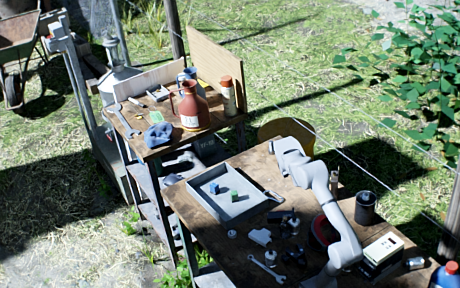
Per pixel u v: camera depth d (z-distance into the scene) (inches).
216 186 84.63
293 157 59.72
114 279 116.26
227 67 101.27
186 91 96.58
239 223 79.82
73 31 230.59
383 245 66.43
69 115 173.67
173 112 102.20
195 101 97.61
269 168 89.16
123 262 120.07
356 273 69.55
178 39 138.83
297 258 71.89
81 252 123.92
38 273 119.76
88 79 184.36
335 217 50.94
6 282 118.29
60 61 207.88
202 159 117.80
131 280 115.55
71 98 182.71
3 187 147.32
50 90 189.57
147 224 129.14
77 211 135.71
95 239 126.92
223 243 77.07
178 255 120.01
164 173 115.50
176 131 100.91
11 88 169.36
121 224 130.13
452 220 69.96
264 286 69.95
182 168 115.94
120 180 128.01
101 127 144.27
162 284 106.84
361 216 74.68
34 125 171.81
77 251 124.31
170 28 136.77
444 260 74.83
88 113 133.88
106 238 126.81
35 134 167.36
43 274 119.38
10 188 146.57
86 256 122.72
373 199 73.81
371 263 67.07
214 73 107.94
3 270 121.46
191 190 85.16
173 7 133.04
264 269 72.14
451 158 130.00
